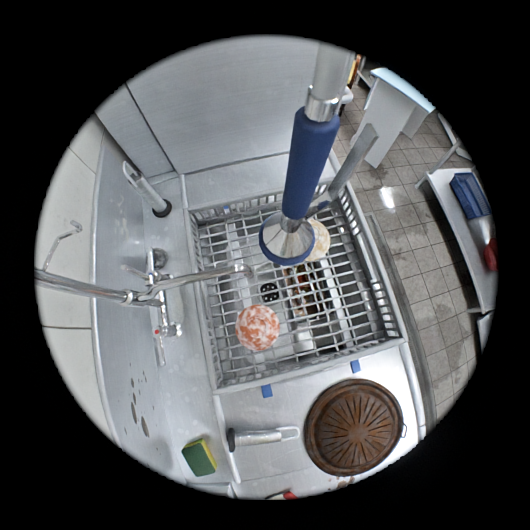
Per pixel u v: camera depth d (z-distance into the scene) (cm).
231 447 44.7
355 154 15.4
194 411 52.3
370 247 53.5
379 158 167.2
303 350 80.6
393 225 163.6
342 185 18.2
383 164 179.8
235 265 37.8
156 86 40.7
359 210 55.7
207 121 54.4
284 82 48.1
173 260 63.5
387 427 49.0
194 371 55.1
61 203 34.6
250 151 69.5
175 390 53.8
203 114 52.0
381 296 55.1
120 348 42.6
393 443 48.2
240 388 44.6
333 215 65.0
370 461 46.8
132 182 50.3
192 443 48.9
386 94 122.3
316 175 14.9
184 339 57.4
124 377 41.0
